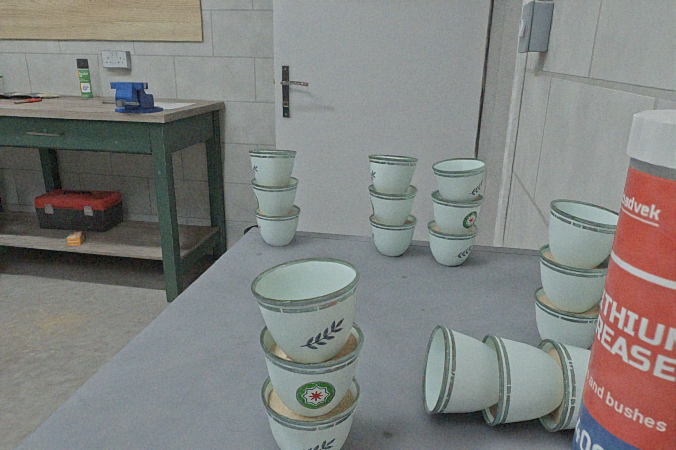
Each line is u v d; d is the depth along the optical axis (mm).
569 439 358
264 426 366
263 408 384
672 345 169
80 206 2748
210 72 2704
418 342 476
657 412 177
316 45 2132
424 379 399
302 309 273
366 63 2099
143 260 2953
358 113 2171
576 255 428
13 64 2904
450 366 345
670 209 161
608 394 190
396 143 2166
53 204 2760
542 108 919
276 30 2158
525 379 343
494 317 524
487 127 2095
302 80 2194
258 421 371
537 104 967
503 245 1249
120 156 2960
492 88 2045
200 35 2639
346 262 315
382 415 379
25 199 3178
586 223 411
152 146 2222
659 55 449
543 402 345
